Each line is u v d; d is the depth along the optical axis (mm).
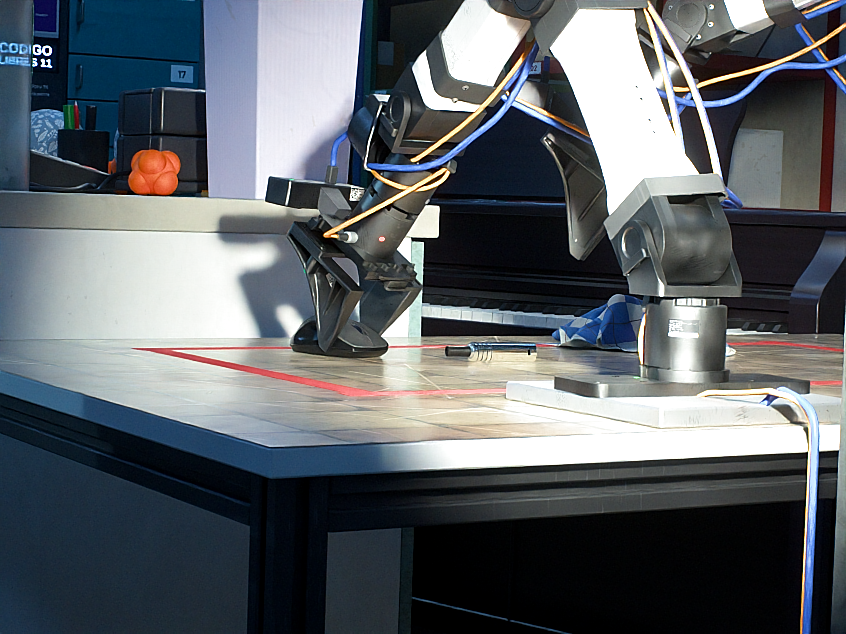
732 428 1357
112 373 1616
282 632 1191
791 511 2772
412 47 5730
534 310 3197
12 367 1639
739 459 1374
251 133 2255
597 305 3209
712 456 1349
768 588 3276
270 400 1440
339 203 1895
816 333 2715
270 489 1190
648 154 1484
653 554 3445
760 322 2912
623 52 1538
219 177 2327
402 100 1778
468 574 3762
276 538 1185
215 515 2204
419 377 1677
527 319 3115
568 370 1805
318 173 2295
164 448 1333
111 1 5457
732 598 3328
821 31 4201
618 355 2017
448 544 3799
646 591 3458
